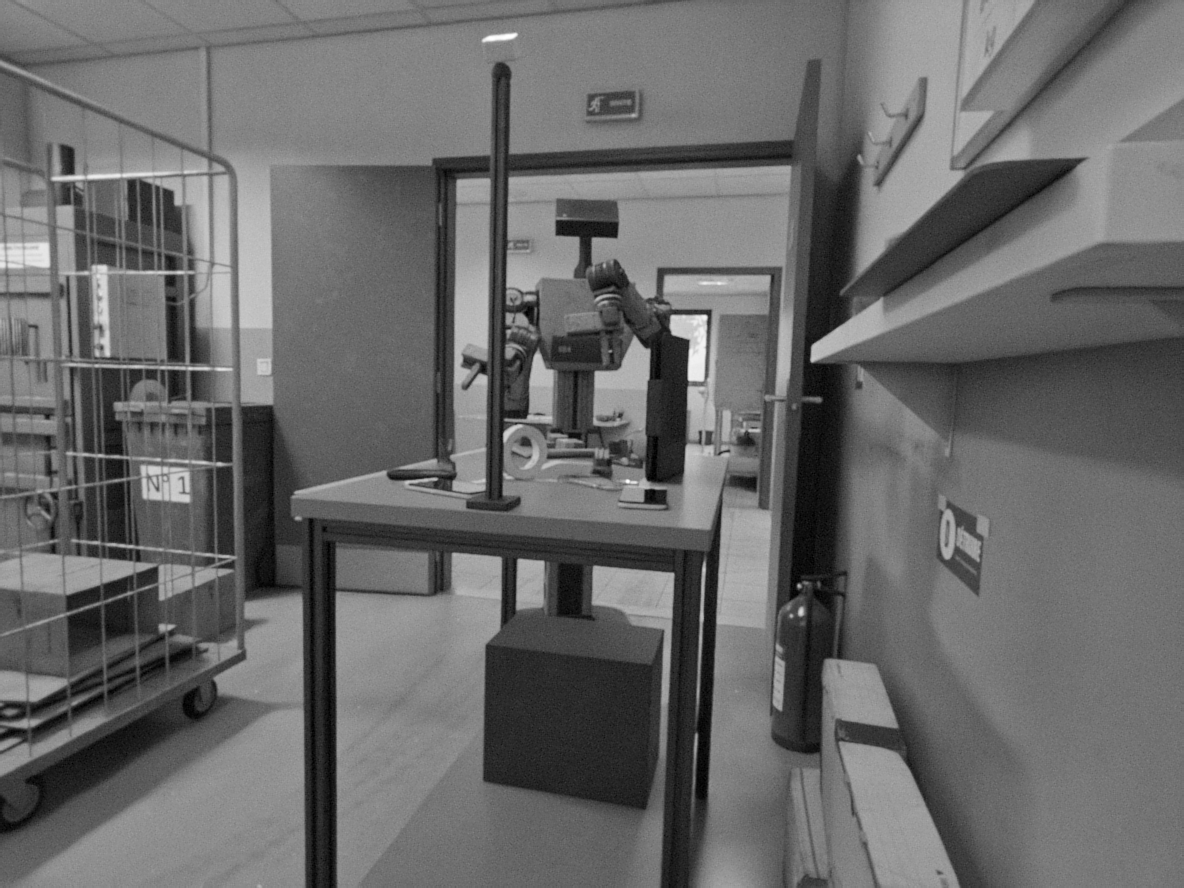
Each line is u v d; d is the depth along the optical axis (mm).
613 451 1583
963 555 946
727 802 1742
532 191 5813
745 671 2547
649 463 1218
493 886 1124
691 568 858
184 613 2548
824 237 2802
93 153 3618
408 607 3138
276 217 3197
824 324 2831
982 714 845
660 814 1325
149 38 3319
